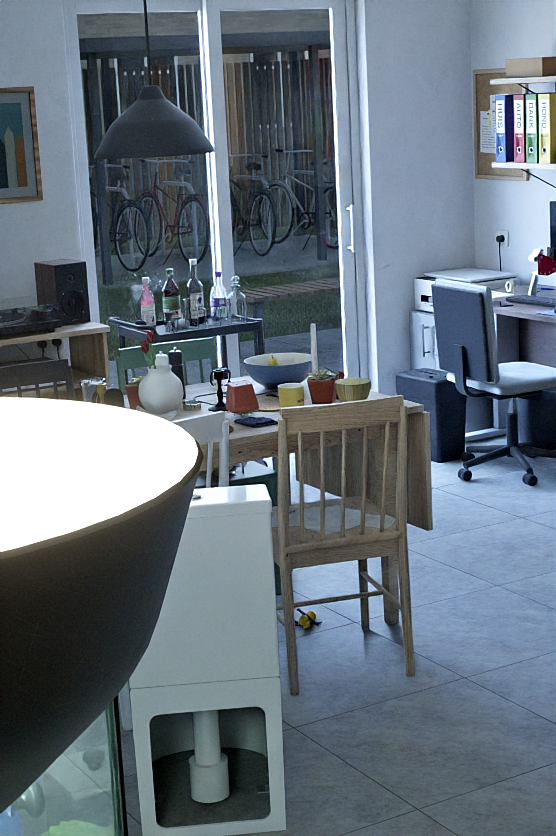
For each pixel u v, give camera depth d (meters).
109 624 0.514
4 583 0.465
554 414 7.221
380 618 5.123
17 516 0.688
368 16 7.483
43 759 0.535
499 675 4.588
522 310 6.785
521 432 7.282
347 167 7.671
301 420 4.340
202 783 3.812
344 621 5.112
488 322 6.489
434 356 7.652
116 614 0.516
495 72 7.646
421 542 5.937
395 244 7.785
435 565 5.650
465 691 4.481
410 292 7.882
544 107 6.950
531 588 5.346
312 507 4.704
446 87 7.788
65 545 0.475
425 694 4.474
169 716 4.168
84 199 7.029
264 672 3.612
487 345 6.524
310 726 4.292
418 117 7.730
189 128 4.634
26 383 5.267
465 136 7.899
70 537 0.479
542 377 6.687
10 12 6.566
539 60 7.032
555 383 6.663
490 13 7.645
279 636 5.003
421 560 5.717
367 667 4.702
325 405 4.343
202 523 3.520
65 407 0.683
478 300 6.466
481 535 5.989
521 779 3.907
